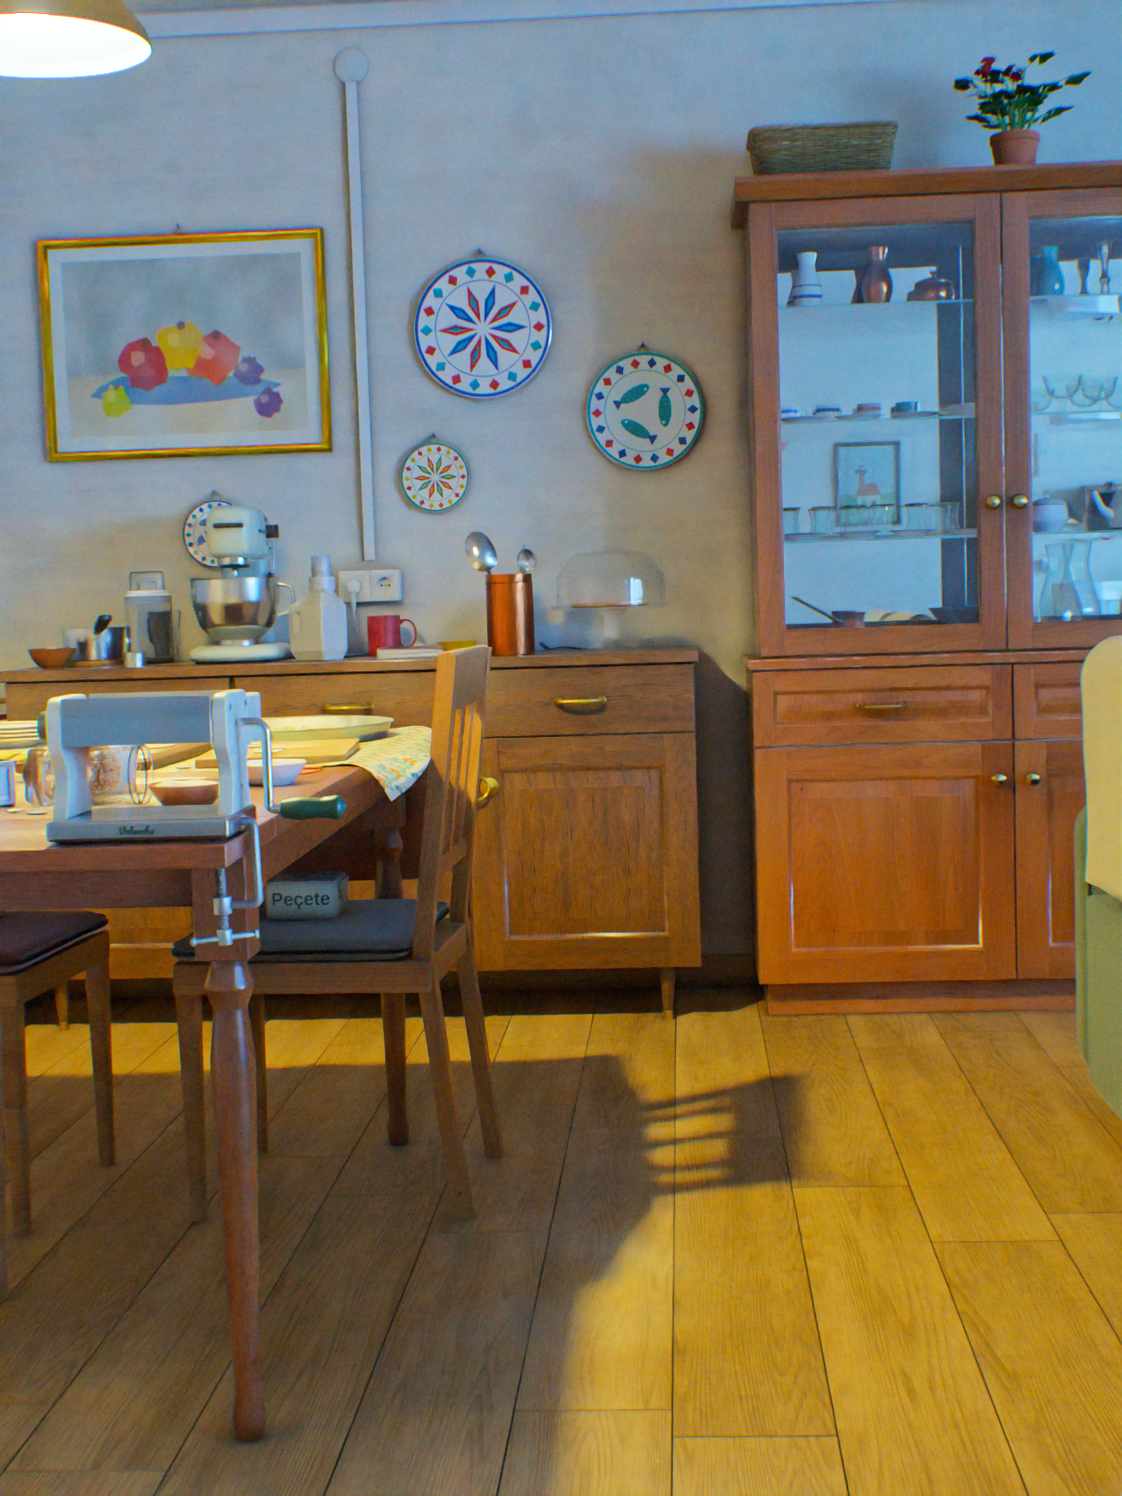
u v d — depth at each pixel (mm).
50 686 4629
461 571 4998
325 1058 4375
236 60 4929
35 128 4971
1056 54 4812
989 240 4513
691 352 4921
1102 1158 3440
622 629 4986
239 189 4954
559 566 4983
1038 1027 4453
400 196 4932
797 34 4844
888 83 4841
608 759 4566
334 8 4864
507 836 4602
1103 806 3331
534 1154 3576
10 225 4995
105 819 2080
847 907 4585
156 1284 2957
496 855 4599
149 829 2062
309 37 4914
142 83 4947
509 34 4885
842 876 4580
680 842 4571
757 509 4592
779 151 4594
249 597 4644
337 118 4926
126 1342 2729
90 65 3078
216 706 2066
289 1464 2327
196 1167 3247
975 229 4513
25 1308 2874
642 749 4559
